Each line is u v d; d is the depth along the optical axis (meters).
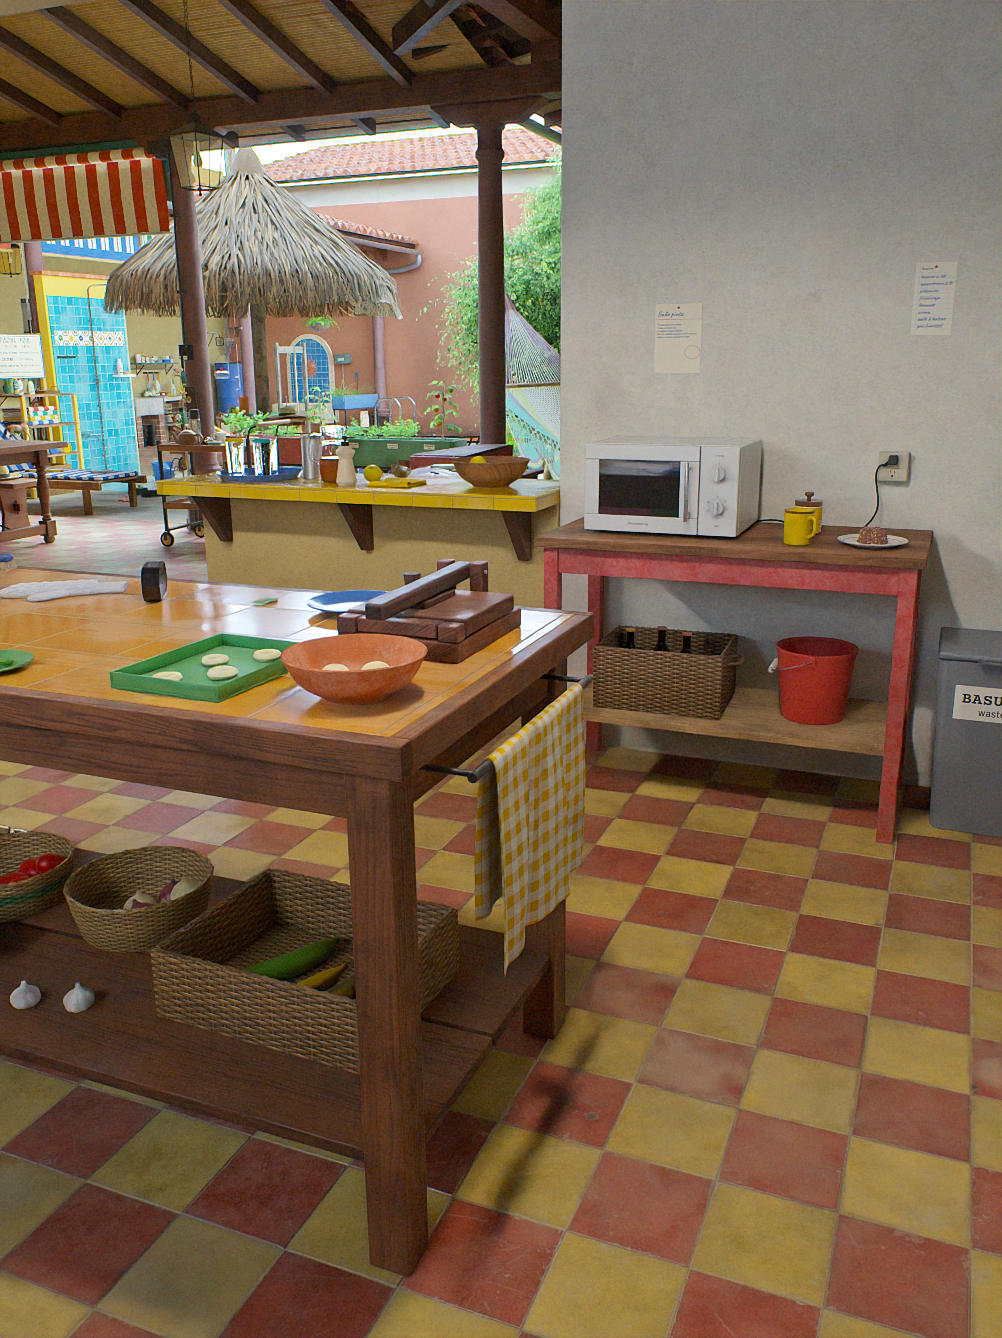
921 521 3.350
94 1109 2.057
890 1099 2.065
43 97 8.358
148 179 8.551
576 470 3.725
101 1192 1.852
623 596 3.776
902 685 3.006
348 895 2.203
